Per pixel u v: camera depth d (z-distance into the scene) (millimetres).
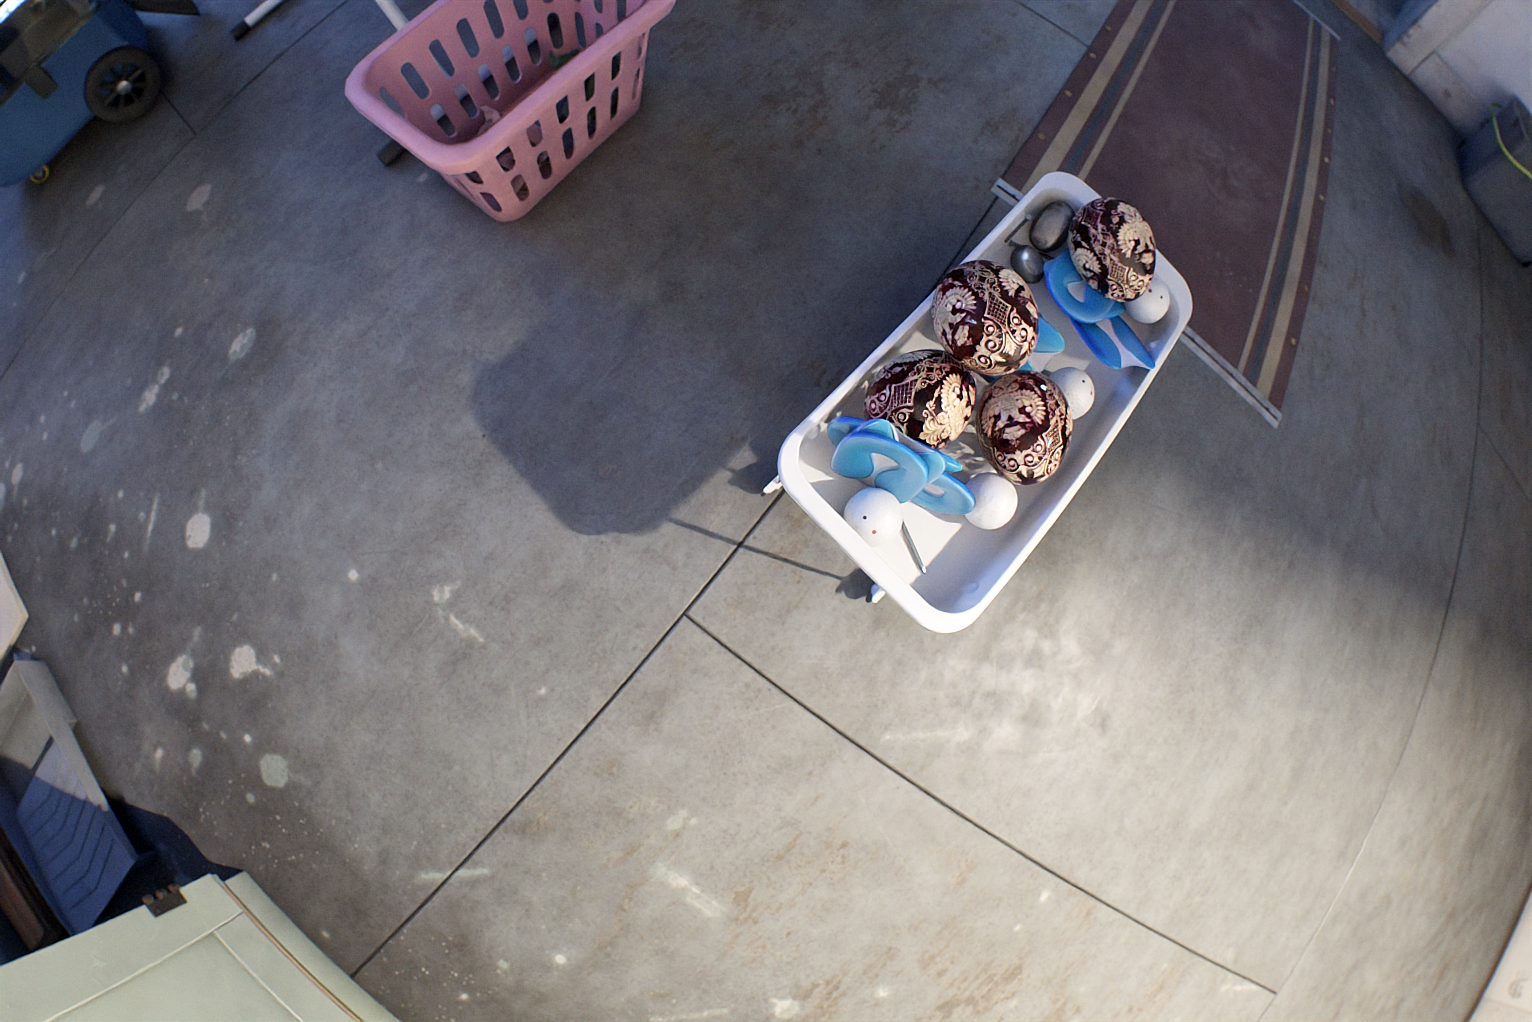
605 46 698
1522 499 727
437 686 676
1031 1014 526
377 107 672
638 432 779
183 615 683
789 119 934
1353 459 767
